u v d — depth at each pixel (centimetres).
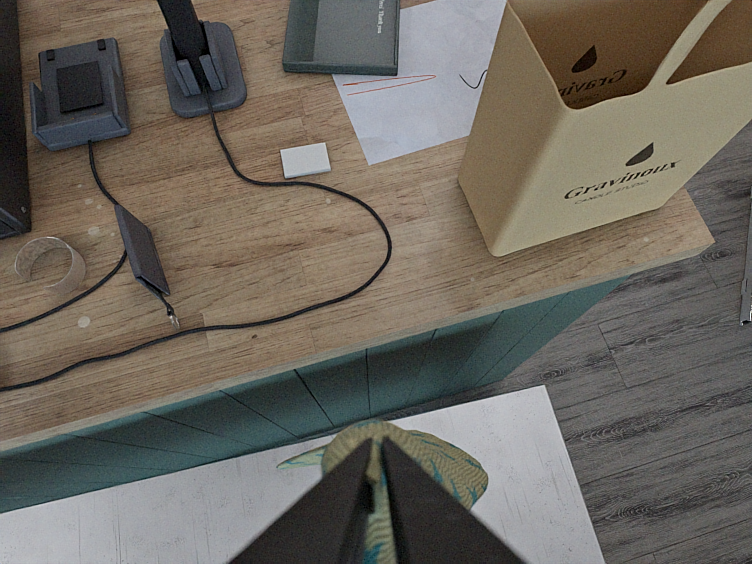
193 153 61.1
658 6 44.5
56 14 68.3
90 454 78.7
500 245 54.1
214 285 55.3
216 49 59.4
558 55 46.2
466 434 64.6
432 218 58.5
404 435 16.9
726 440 139.4
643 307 152.3
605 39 46.2
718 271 156.7
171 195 59.1
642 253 57.3
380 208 58.8
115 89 59.5
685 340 149.0
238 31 67.7
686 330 150.0
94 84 61.9
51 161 60.4
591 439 139.0
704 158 49.7
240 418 86.6
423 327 55.6
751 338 149.4
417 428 64.7
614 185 48.8
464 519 9.1
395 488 10.3
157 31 67.5
